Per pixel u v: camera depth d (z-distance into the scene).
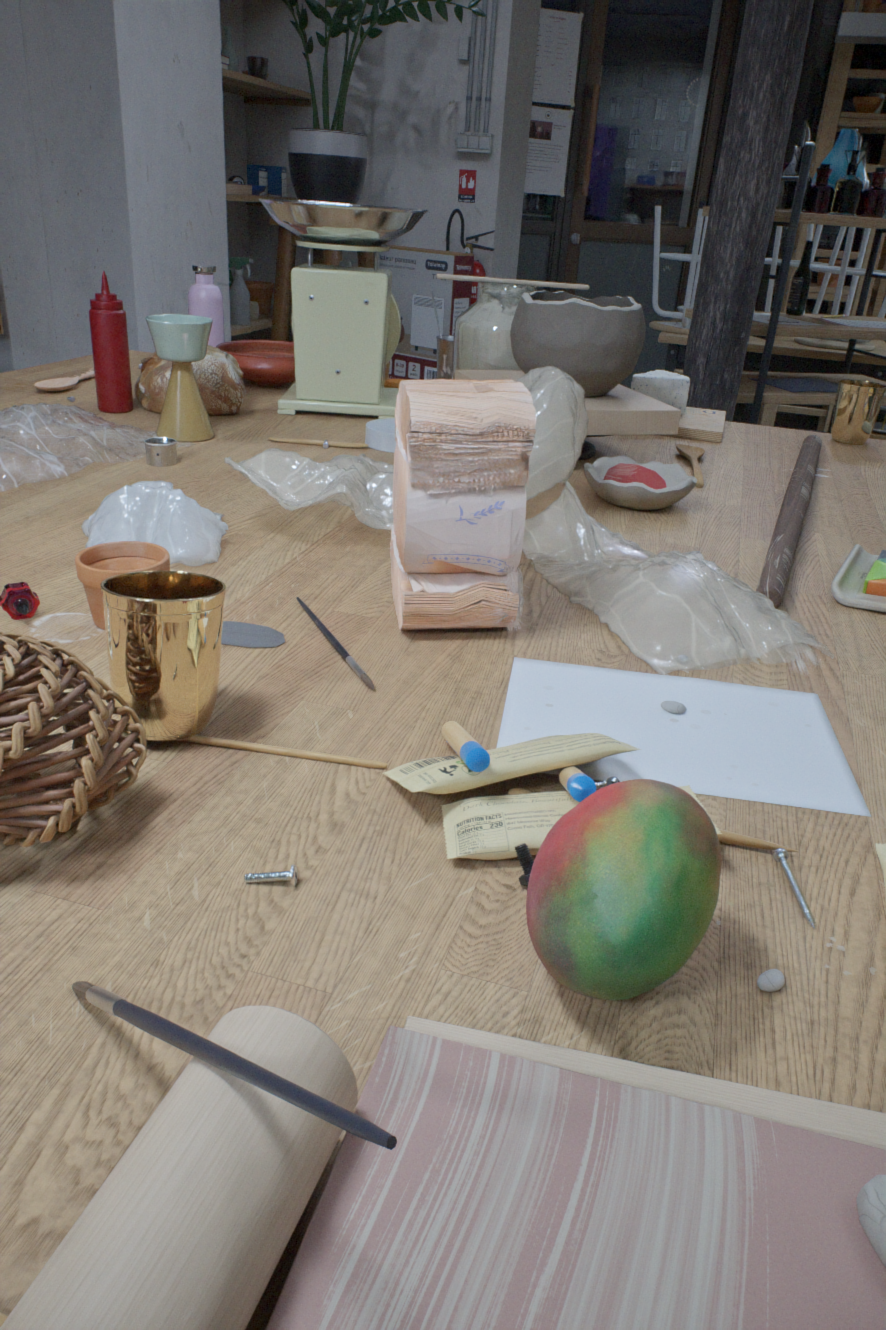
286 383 1.852
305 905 0.512
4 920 0.487
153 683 0.615
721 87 4.652
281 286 3.879
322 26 3.940
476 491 0.778
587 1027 0.448
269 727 0.677
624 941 0.405
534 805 0.574
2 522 1.028
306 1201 0.333
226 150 4.071
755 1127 0.381
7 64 2.750
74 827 0.560
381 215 1.427
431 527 0.779
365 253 3.922
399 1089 0.387
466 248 4.009
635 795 0.458
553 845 0.461
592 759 0.616
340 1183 0.349
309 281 1.517
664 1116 0.383
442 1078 0.393
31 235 2.963
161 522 0.964
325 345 1.559
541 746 0.619
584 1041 0.441
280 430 1.495
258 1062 0.342
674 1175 0.360
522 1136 0.371
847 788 0.653
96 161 2.877
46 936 0.479
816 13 4.720
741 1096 0.407
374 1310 0.310
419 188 4.089
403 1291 0.316
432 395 0.769
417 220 1.504
